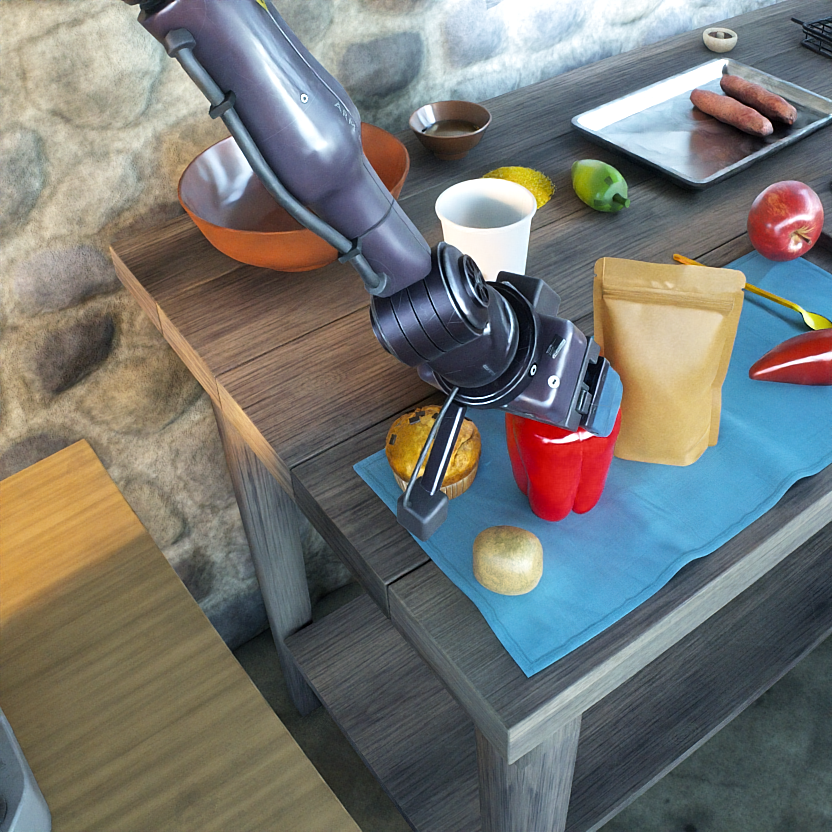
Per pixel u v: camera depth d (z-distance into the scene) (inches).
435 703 50.76
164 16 15.18
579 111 49.37
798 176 43.50
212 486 55.87
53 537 29.85
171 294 39.23
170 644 26.65
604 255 39.36
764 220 36.79
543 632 26.10
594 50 57.09
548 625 26.25
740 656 51.45
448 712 50.31
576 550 28.13
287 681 59.32
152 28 15.45
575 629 26.09
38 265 43.45
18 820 20.95
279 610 53.54
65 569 28.85
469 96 53.09
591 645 25.71
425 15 49.50
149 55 41.71
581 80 52.27
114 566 28.86
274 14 16.56
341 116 17.26
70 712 25.10
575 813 45.61
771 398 32.38
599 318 29.04
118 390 49.04
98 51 40.19
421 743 49.05
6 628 27.27
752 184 43.09
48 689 25.67
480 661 25.59
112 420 49.98
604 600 26.74
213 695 25.36
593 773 47.12
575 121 46.52
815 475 29.67
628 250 39.55
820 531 57.46
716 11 61.39
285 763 23.78
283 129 16.69
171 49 15.36
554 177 44.34
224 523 58.32
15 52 38.62
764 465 29.71
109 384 48.84
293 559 52.16
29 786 21.65
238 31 15.65
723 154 44.97
